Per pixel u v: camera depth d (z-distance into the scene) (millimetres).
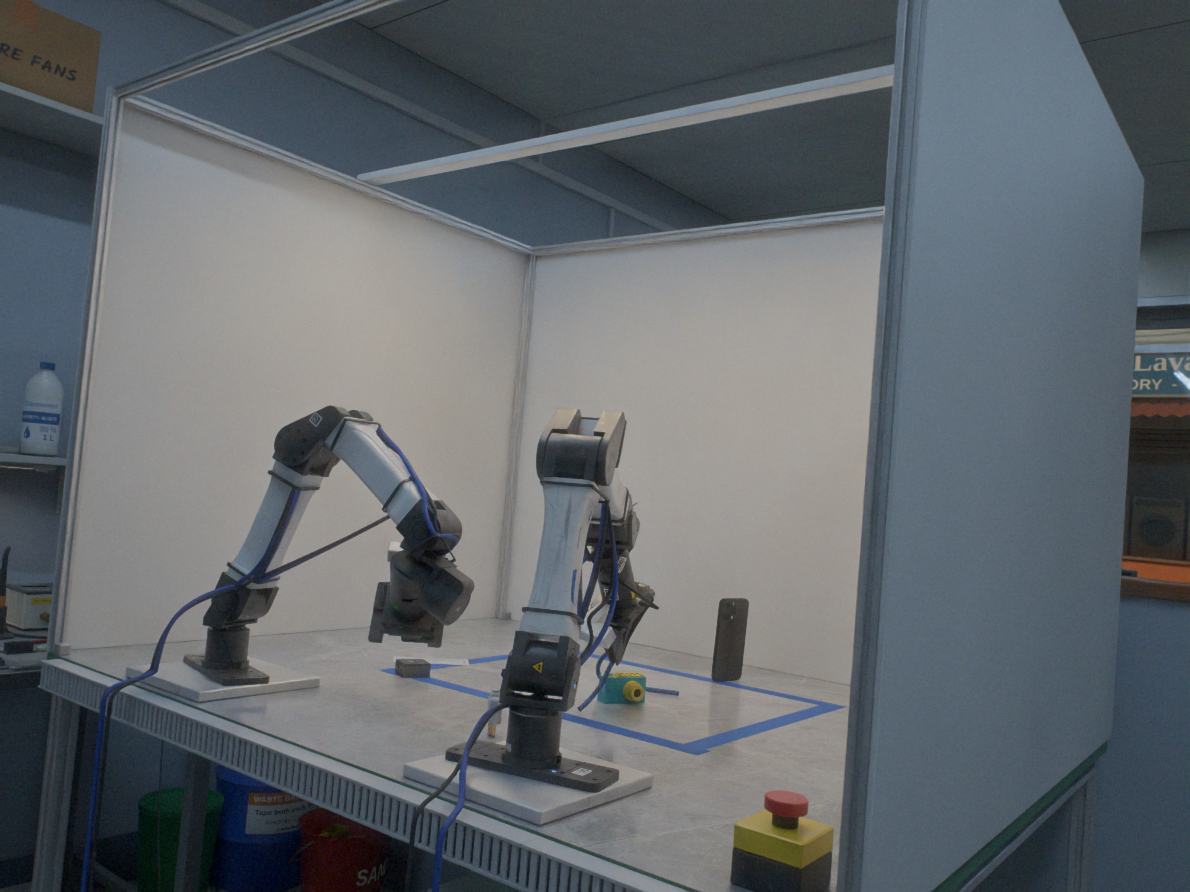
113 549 1699
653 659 2046
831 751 1384
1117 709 1725
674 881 865
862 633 781
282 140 3077
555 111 3906
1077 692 1396
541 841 944
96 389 1664
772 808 868
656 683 1784
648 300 2307
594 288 2410
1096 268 1385
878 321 795
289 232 1958
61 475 2586
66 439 2602
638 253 2337
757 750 1355
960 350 896
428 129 3544
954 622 914
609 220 4377
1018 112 1023
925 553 840
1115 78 3228
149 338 1735
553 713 1114
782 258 2101
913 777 838
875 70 1388
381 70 3369
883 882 789
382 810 1059
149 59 2738
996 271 980
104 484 1682
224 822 2773
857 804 771
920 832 859
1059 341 1217
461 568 2386
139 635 1742
